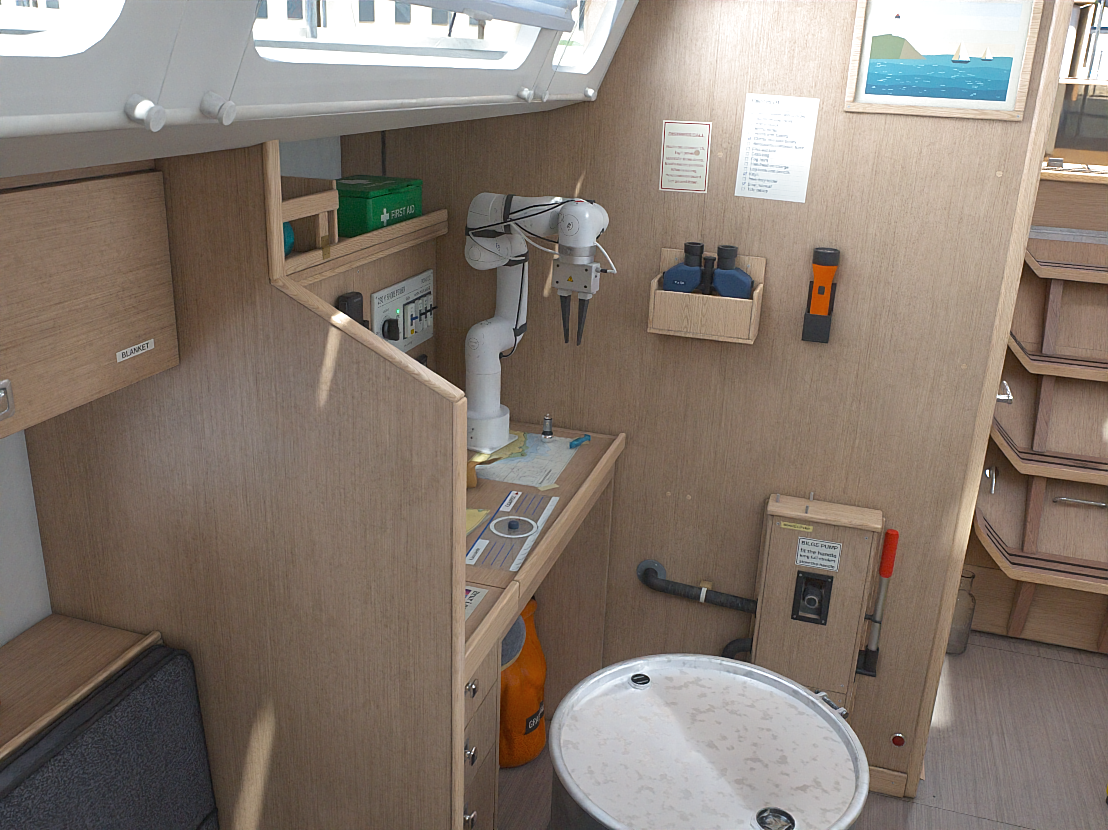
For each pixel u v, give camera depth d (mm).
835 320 2151
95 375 1140
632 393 2347
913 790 2443
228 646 1419
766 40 2018
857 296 2122
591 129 2182
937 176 2001
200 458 1328
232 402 1283
